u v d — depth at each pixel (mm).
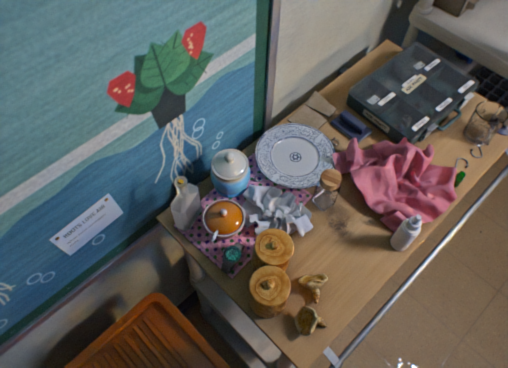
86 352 1163
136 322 1216
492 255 1998
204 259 992
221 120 1048
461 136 1180
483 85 1753
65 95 667
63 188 800
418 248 2017
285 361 1081
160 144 931
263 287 854
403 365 1748
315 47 1184
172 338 1193
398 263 987
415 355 1768
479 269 1962
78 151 766
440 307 1871
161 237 1258
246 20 868
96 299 1216
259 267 922
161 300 1238
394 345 1788
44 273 930
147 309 1235
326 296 947
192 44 799
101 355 1169
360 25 1299
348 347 949
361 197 1079
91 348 1168
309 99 1236
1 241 773
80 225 909
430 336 1807
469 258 1991
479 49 1238
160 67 778
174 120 911
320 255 997
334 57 1313
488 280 1935
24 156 687
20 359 1126
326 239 1018
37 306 994
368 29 1360
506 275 1948
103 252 1050
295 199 1071
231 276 967
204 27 793
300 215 1039
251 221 1011
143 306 1228
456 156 1145
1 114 609
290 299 943
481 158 1142
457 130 1191
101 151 810
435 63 1237
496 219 2097
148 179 985
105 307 1291
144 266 1302
